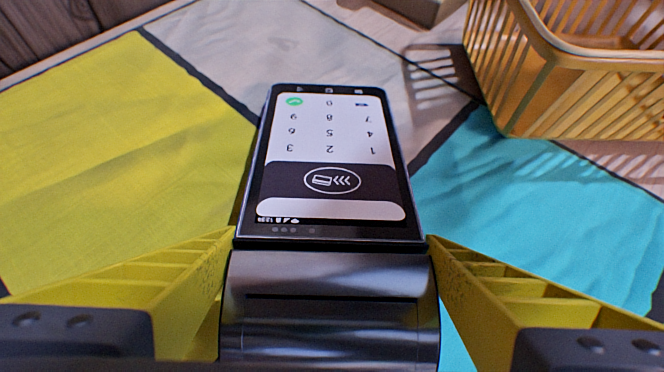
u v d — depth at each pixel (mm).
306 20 305
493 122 248
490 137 240
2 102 240
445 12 304
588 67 164
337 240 145
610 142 244
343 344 126
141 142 226
